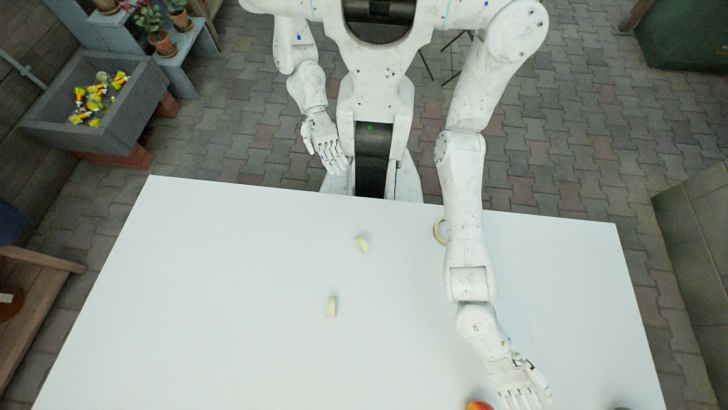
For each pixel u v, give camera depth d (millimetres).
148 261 870
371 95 686
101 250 1643
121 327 791
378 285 838
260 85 2196
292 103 2116
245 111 2091
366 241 895
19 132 1560
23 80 1553
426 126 2022
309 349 767
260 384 733
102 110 1737
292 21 725
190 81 2215
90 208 1756
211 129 2015
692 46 2046
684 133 1991
